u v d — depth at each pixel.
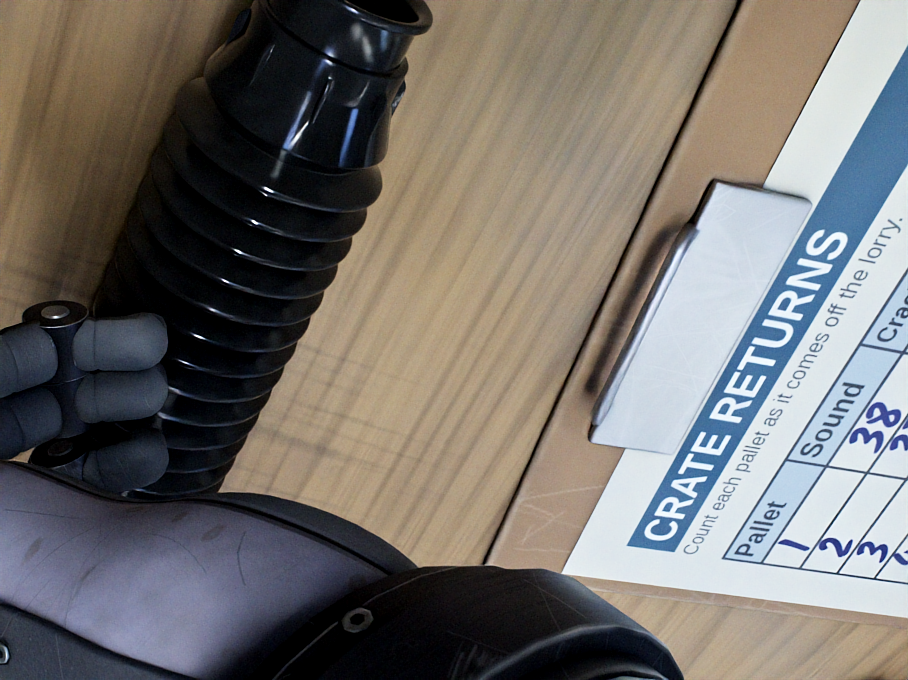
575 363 0.314
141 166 0.265
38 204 0.268
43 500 0.146
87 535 0.140
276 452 0.326
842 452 0.345
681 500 0.351
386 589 0.123
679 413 0.323
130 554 0.134
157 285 0.242
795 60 0.262
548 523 0.352
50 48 0.245
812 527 0.365
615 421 0.322
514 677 0.107
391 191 0.276
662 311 0.299
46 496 0.146
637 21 0.255
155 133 0.260
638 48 0.259
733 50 0.258
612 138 0.273
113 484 0.222
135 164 0.264
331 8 0.207
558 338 0.310
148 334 0.208
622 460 0.337
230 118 0.219
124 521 0.140
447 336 0.306
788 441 0.339
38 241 0.275
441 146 0.270
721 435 0.335
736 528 0.362
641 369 0.311
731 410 0.329
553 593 0.118
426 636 0.108
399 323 0.301
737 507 0.355
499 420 0.327
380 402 0.318
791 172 0.280
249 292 0.233
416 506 0.346
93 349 0.207
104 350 0.207
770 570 0.377
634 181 0.281
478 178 0.276
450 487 0.342
